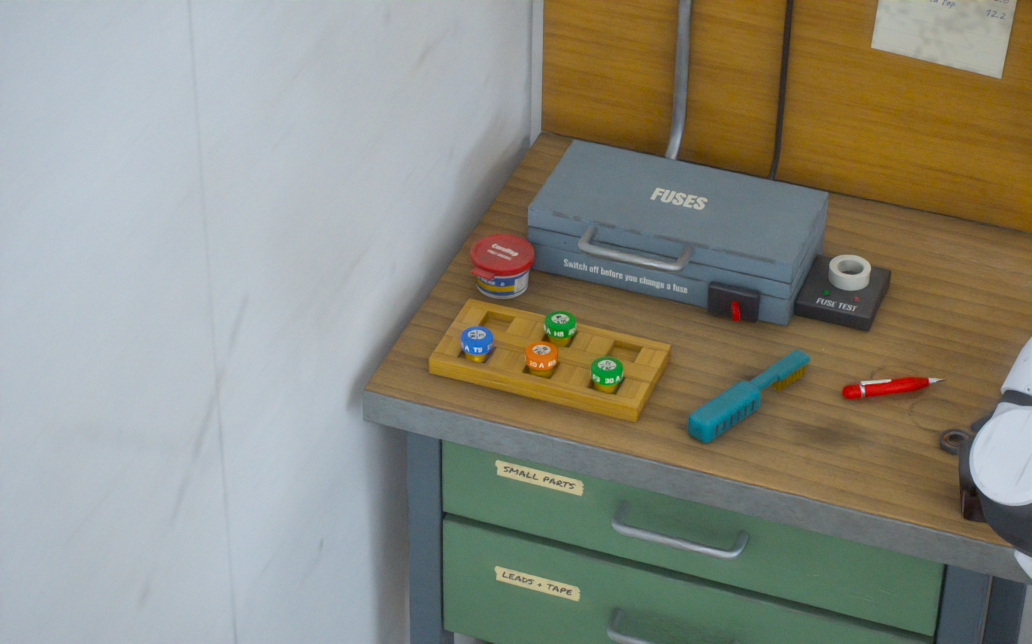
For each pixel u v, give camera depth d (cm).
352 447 271.0
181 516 230.6
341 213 252.9
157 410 220.5
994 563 246.7
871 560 257.2
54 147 192.0
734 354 269.5
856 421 260.5
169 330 219.3
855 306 273.3
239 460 241.1
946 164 287.7
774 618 266.3
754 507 253.6
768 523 259.4
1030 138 282.0
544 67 299.8
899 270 282.5
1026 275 282.1
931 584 256.2
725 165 298.4
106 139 200.0
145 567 225.3
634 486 257.7
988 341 272.0
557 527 270.1
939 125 285.2
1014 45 276.4
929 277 281.5
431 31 266.6
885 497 250.8
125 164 204.1
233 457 239.5
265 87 227.9
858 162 291.7
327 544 270.1
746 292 271.7
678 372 266.8
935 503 250.2
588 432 258.5
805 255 274.8
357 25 246.0
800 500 250.9
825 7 282.1
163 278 215.8
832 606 262.5
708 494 254.7
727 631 269.7
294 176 239.0
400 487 289.6
